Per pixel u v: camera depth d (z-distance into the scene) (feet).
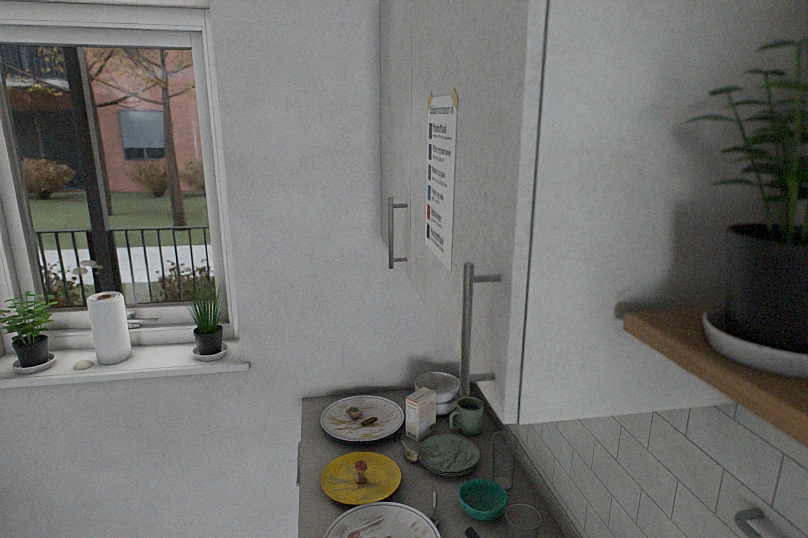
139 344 5.935
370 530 3.775
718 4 1.705
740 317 1.456
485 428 5.174
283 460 5.924
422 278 3.402
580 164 1.769
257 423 5.744
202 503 5.888
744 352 1.404
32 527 5.602
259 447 5.827
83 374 5.224
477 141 2.160
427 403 4.948
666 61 1.725
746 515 2.064
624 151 1.784
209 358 5.518
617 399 2.061
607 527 3.236
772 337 1.389
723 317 1.660
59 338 5.760
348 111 5.034
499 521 3.946
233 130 4.897
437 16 2.723
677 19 1.694
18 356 5.229
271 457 5.887
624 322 1.843
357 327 5.650
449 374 5.615
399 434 5.067
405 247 3.991
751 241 1.371
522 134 1.710
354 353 5.726
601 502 3.294
